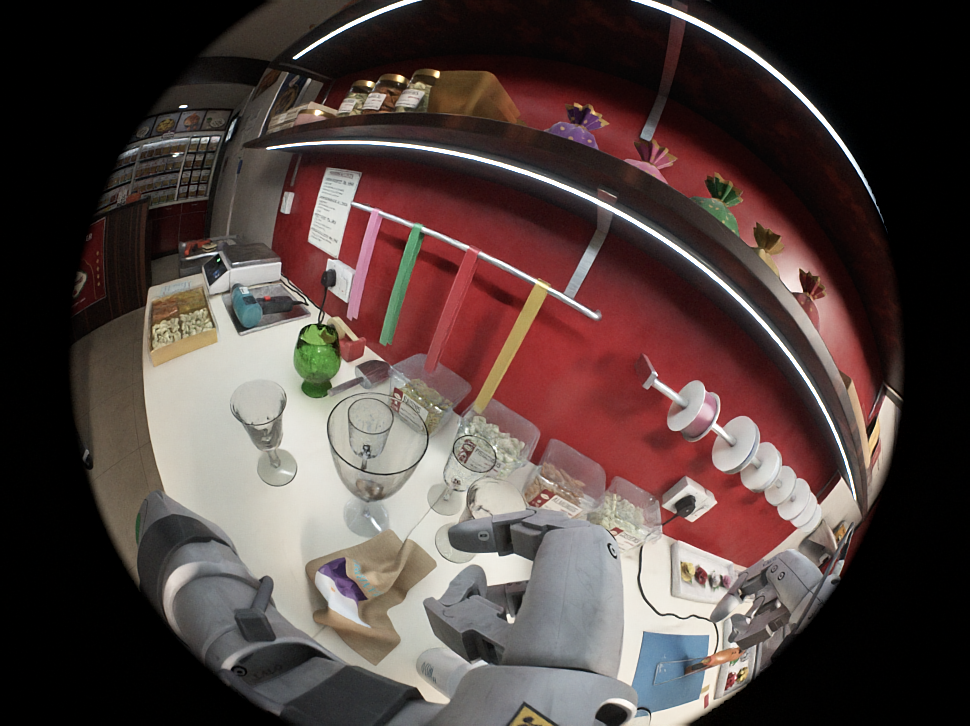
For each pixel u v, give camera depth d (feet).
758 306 0.536
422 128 0.662
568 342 1.496
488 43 0.826
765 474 0.777
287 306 1.959
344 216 1.901
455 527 0.467
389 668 0.423
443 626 0.231
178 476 0.516
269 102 2.114
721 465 0.953
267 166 2.436
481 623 0.221
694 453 1.315
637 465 1.520
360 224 1.861
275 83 1.914
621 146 0.994
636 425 1.455
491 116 0.695
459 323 1.757
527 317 1.331
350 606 0.549
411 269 1.590
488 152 0.762
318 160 1.866
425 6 0.413
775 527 0.972
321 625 0.476
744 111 0.346
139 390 1.637
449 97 0.596
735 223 0.540
